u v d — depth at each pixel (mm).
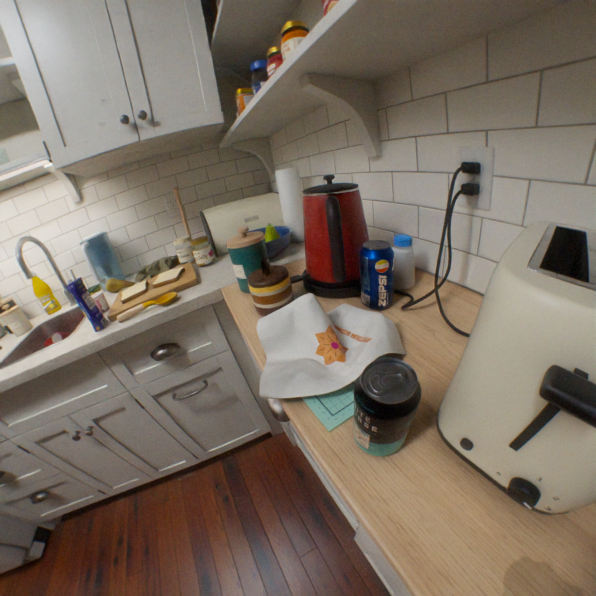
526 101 197
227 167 1014
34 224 642
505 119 232
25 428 434
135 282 819
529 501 96
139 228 916
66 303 818
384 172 509
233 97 875
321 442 223
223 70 741
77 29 335
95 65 402
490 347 124
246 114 540
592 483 70
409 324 369
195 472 913
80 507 626
